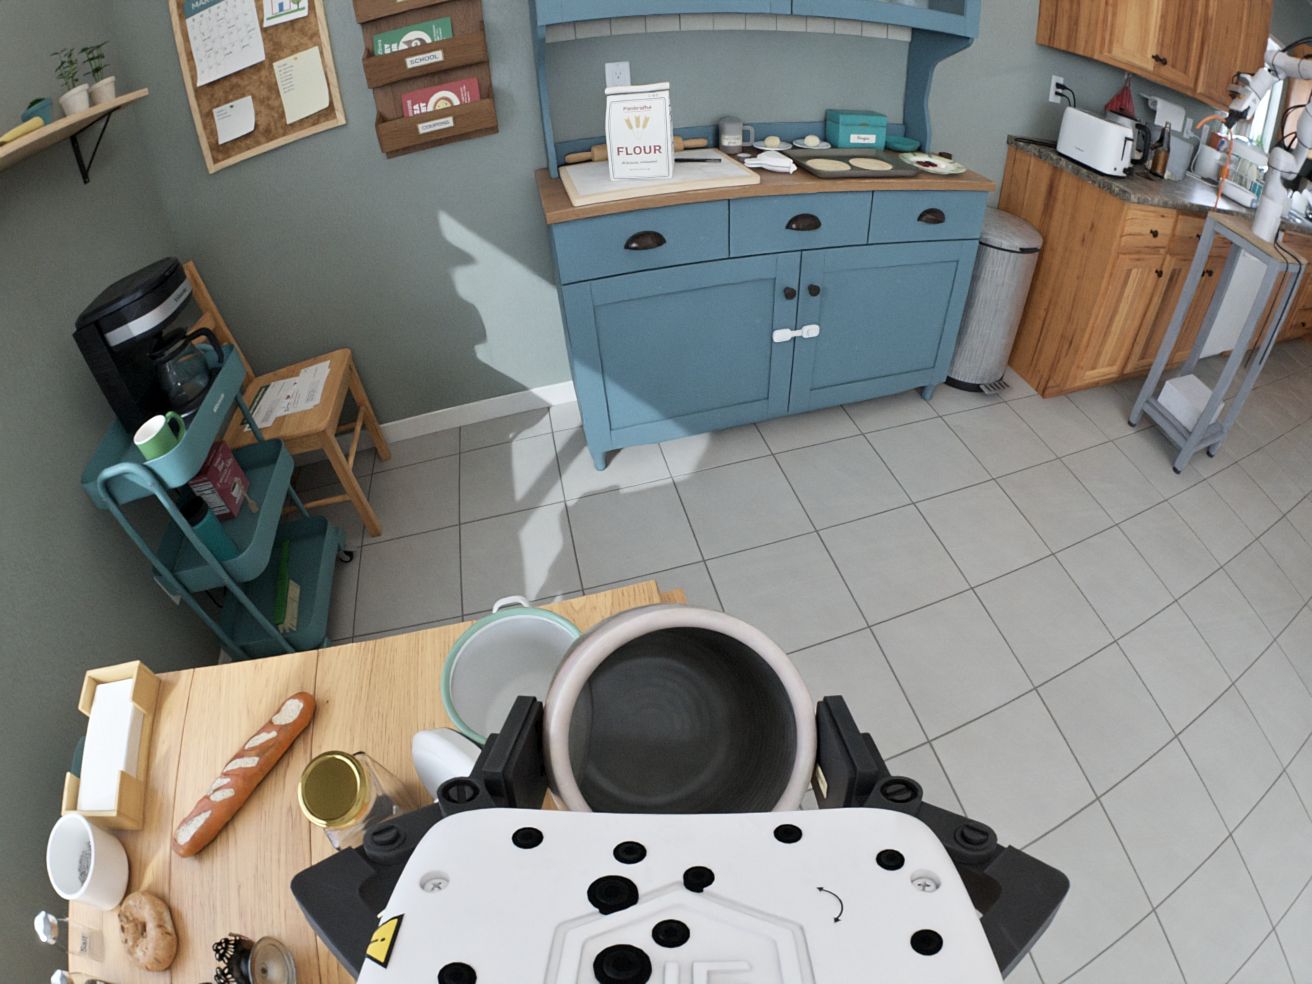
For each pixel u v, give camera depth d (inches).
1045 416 77.90
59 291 29.84
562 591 60.03
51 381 29.22
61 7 20.08
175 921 12.22
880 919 2.74
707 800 8.31
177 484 32.91
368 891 3.66
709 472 71.97
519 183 61.33
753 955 2.57
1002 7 56.39
